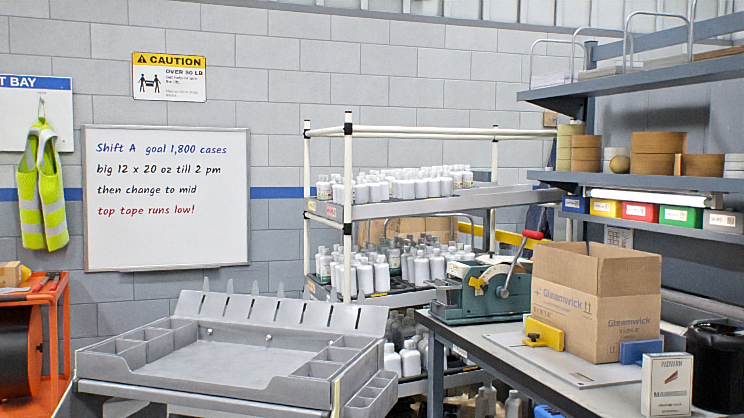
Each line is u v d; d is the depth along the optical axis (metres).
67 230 3.794
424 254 2.805
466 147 4.649
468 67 4.606
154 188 3.968
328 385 1.359
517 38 4.715
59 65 3.762
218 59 4.044
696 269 2.284
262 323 1.824
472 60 4.612
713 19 2.200
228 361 1.671
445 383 2.805
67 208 3.832
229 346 1.802
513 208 4.814
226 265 4.140
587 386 1.768
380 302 2.677
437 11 4.528
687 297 2.305
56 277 3.590
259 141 4.165
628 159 2.314
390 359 2.754
